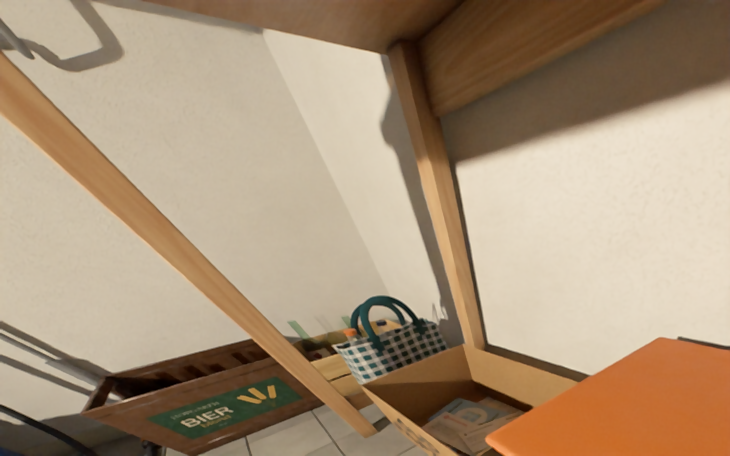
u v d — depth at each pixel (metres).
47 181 0.541
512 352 0.784
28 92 0.235
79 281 0.633
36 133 0.247
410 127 0.435
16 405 0.680
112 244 0.632
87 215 0.590
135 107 0.554
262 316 0.434
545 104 0.340
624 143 0.314
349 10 0.300
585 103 0.314
